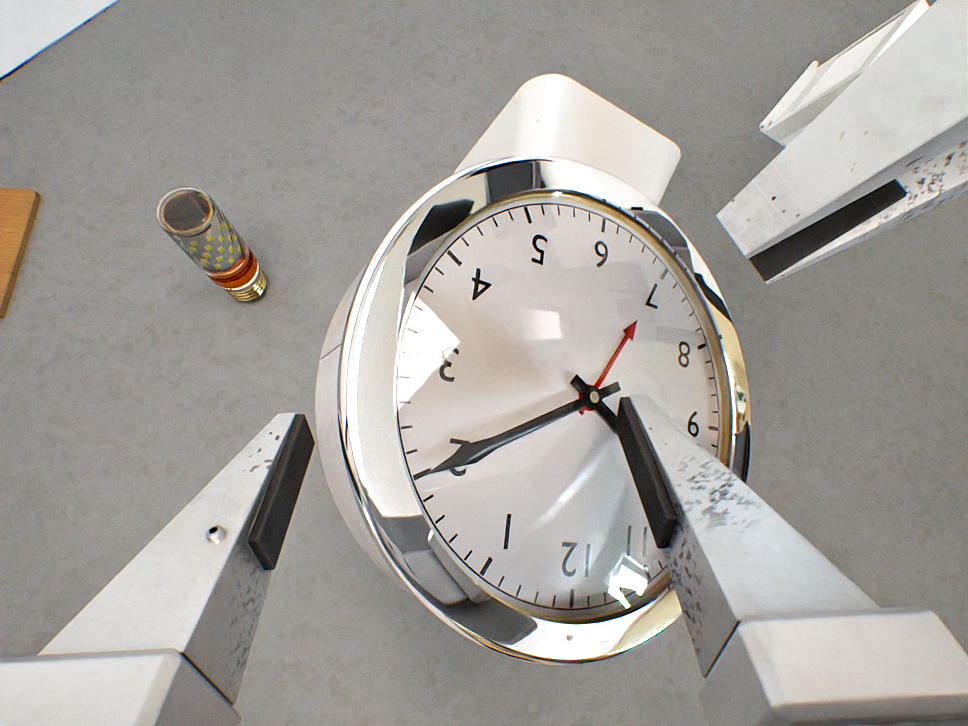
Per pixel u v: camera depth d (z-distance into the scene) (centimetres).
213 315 32.7
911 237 38.1
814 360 34.7
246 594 8.2
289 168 36.2
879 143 7.6
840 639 6.0
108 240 33.7
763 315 35.4
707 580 7.4
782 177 8.7
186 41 38.7
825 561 7.2
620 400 10.8
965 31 6.7
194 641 6.7
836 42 43.2
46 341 31.5
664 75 40.9
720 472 8.8
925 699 5.5
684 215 37.3
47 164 35.0
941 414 34.1
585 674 28.3
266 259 34.1
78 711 5.7
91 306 32.3
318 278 33.9
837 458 32.8
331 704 27.0
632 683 28.3
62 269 32.9
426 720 27.1
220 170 35.8
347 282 34.0
